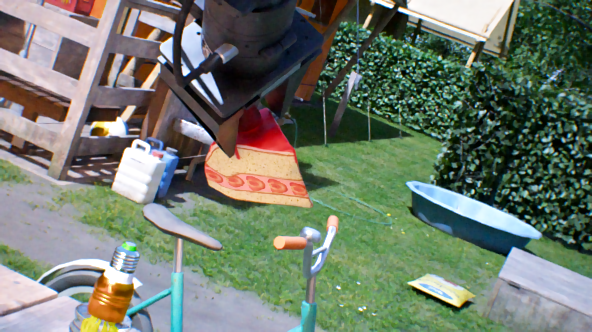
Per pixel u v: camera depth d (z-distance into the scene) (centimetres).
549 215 901.0
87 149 488.8
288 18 65.4
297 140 954.2
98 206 443.9
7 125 476.9
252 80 70.6
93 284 248.9
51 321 100.9
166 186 508.8
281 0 62.7
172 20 784.0
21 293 105.6
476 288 577.1
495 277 633.8
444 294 504.4
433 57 1636.3
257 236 505.9
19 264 334.6
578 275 609.6
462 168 917.3
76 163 516.8
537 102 894.5
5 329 94.8
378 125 1507.4
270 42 66.5
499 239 729.7
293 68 72.4
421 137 1589.1
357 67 1666.2
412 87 1637.4
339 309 427.1
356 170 905.0
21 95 487.1
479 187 912.2
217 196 567.0
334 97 1681.7
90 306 95.1
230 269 422.0
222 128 72.0
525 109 979.2
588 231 915.9
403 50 1643.5
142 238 421.0
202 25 69.0
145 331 245.5
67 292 251.8
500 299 511.7
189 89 71.9
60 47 737.4
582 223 898.7
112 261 94.9
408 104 1680.6
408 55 1636.6
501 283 511.4
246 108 71.5
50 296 108.4
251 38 65.3
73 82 466.3
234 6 60.9
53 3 748.3
